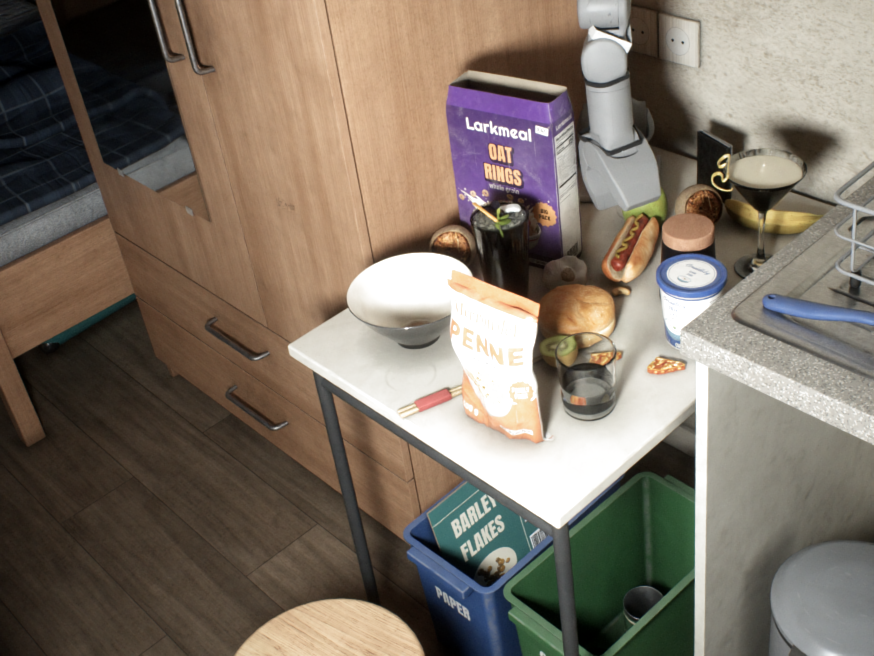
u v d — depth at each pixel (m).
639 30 1.997
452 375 1.611
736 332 1.345
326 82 1.666
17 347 2.645
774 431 1.617
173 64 2.008
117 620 2.274
